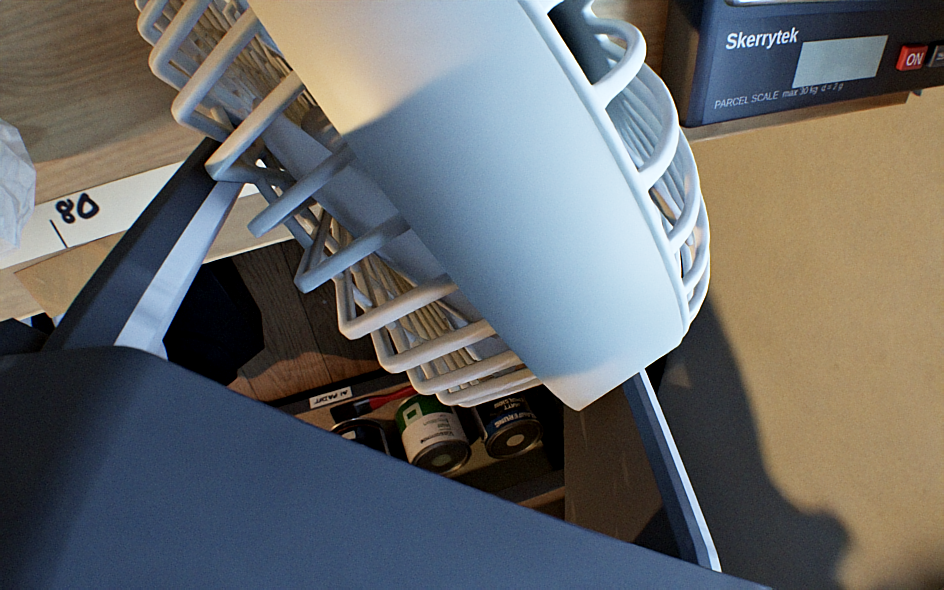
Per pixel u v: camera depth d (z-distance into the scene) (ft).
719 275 2.217
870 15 0.804
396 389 4.413
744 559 2.545
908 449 1.478
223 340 3.322
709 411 2.561
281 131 0.260
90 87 0.622
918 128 1.204
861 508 1.718
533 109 0.193
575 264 0.227
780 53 0.801
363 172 0.360
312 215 0.318
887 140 1.303
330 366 4.562
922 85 0.957
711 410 2.541
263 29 0.248
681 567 0.217
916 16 0.835
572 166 0.204
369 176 0.356
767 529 2.304
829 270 1.638
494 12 0.181
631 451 0.366
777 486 2.171
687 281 0.276
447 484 0.169
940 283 1.263
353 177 0.326
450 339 0.277
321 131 0.364
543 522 0.185
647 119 0.326
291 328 4.165
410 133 0.192
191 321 3.150
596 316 0.250
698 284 0.313
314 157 0.286
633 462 0.360
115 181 0.711
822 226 1.617
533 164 0.201
